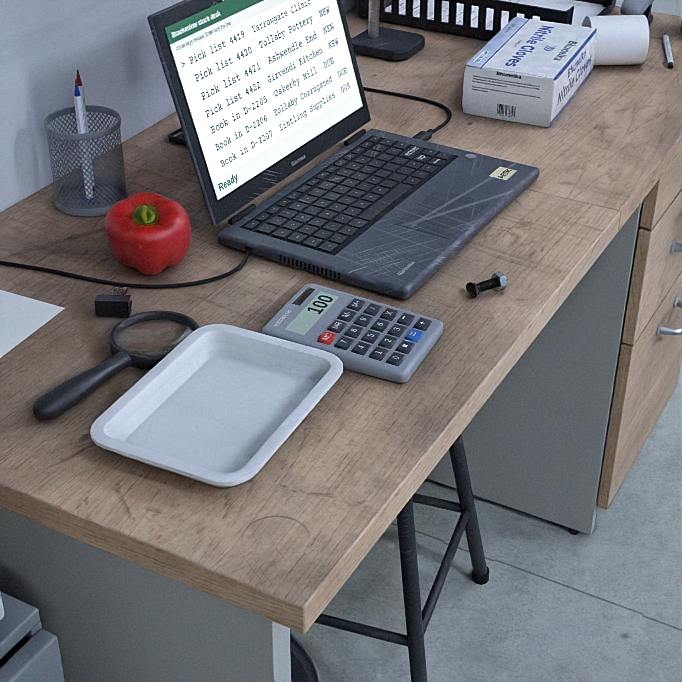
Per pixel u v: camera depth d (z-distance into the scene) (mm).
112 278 1243
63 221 1347
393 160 1441
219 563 896
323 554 904
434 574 1942
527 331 1171
